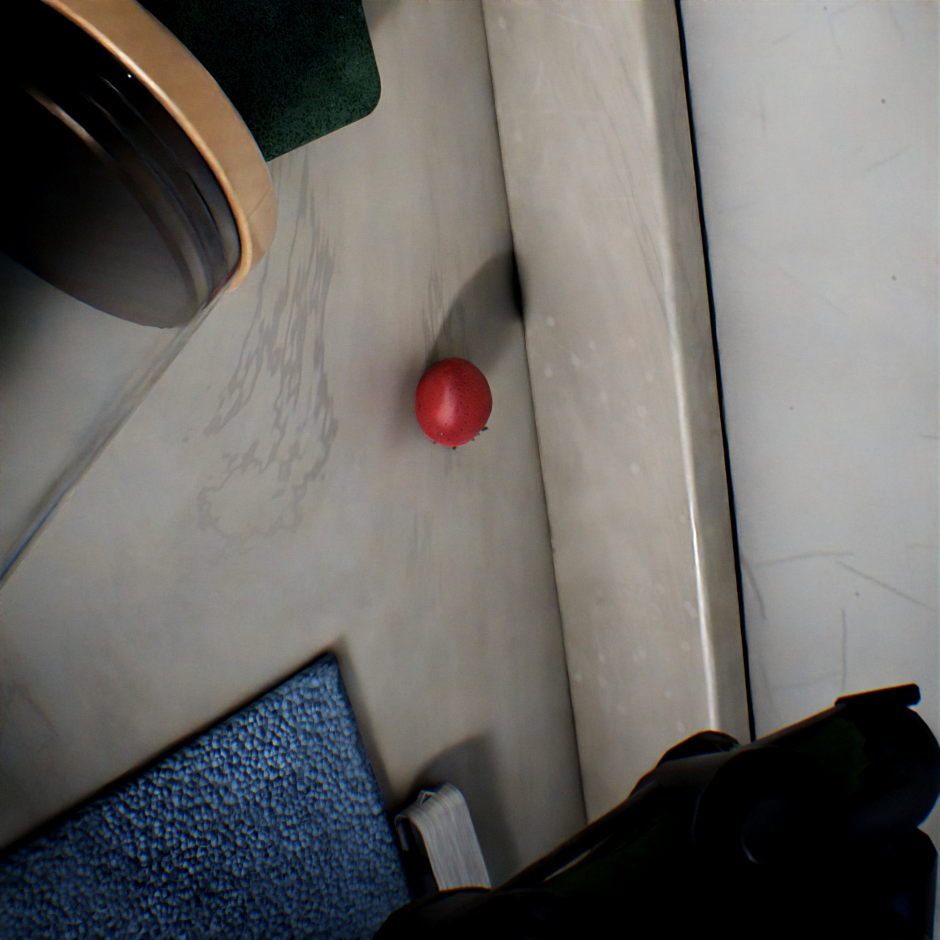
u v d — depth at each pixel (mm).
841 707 199
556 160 548
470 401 522
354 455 524
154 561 474
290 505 507
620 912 175
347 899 519
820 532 537
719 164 536
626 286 539
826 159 510
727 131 531
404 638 539
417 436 542
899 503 516
